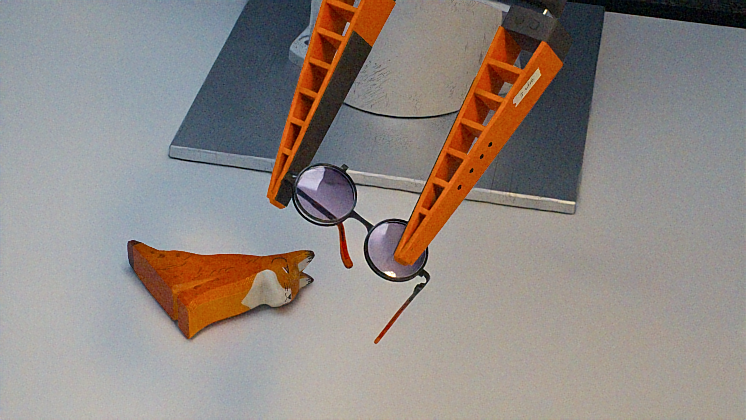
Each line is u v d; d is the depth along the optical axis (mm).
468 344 1012
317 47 772
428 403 966
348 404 962
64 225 1097
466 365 996
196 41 1309
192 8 1354
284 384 975
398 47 1183
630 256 1094
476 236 1106
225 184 1145
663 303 1054
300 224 1109
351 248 1089
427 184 726
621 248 1101
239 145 1166
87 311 1024
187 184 1143
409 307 1040
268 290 1020
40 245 1078
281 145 763
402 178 1141
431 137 1185
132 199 1125
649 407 971
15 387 963
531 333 1023
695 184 1169
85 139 1185
